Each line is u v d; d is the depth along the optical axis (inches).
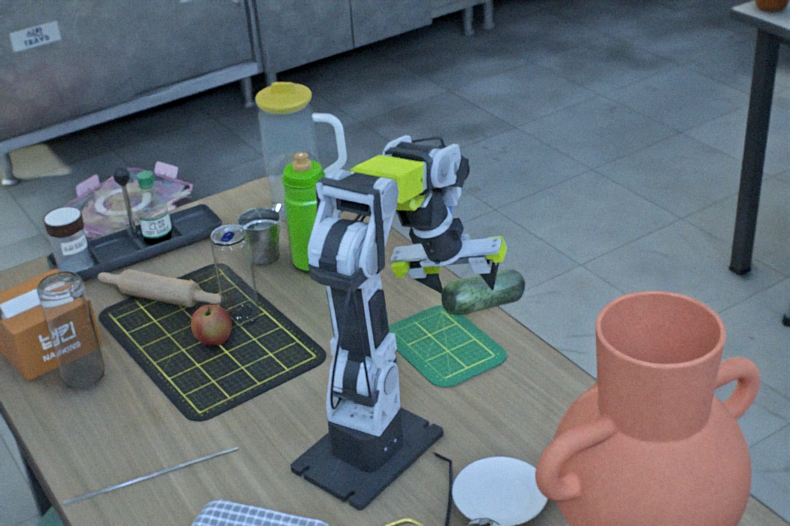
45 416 65.07
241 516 53.50
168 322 71.86
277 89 77.53
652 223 133.66
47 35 145.70
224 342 69.67
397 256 63.92
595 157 148.10
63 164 157.04
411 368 66.42
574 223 134.86
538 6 194.31
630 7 191.00
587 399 49.09
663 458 45.75
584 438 46.03
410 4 172.46
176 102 171.66
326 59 181.46
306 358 67.76
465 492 57.01
